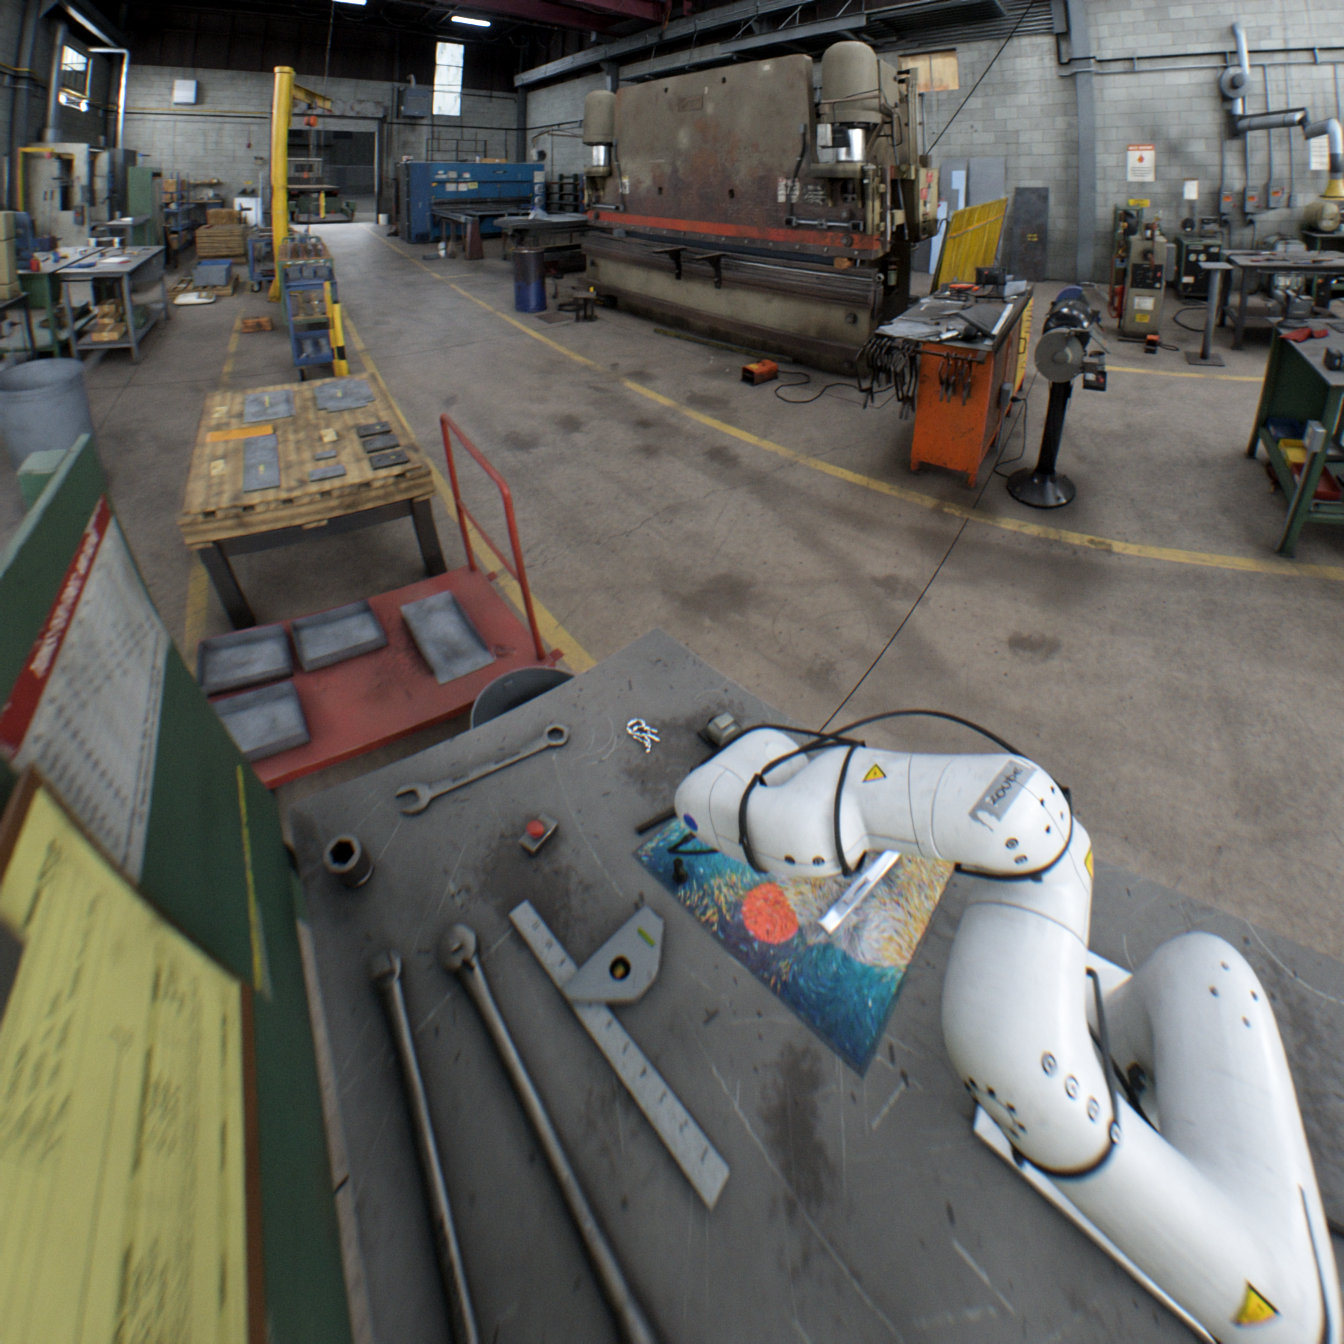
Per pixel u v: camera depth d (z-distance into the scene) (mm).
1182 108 5546
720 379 4040
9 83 3578
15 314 2330
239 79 11395
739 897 214
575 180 16146
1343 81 3699
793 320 4452
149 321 3052
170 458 1654
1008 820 117
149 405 2050
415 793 290
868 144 4240
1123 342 3960
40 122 4670
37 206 4355
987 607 1384
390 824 235
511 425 3051
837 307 4145
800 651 1318
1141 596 1161
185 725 147
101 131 7724
